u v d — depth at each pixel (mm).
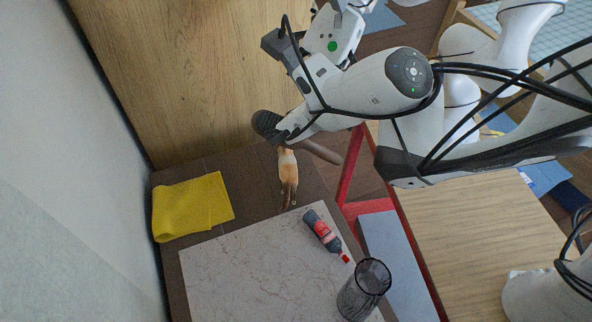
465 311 801
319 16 651
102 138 672
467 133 398
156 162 1075
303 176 955
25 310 302
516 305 775
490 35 1915
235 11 793
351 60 640
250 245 820
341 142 2314
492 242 914
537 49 1888
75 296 382
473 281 846
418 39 3121
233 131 1104
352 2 619
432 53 2388
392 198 1037
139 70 811
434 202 987
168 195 888
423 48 3034
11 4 462
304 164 982
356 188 2083
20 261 310
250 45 879
